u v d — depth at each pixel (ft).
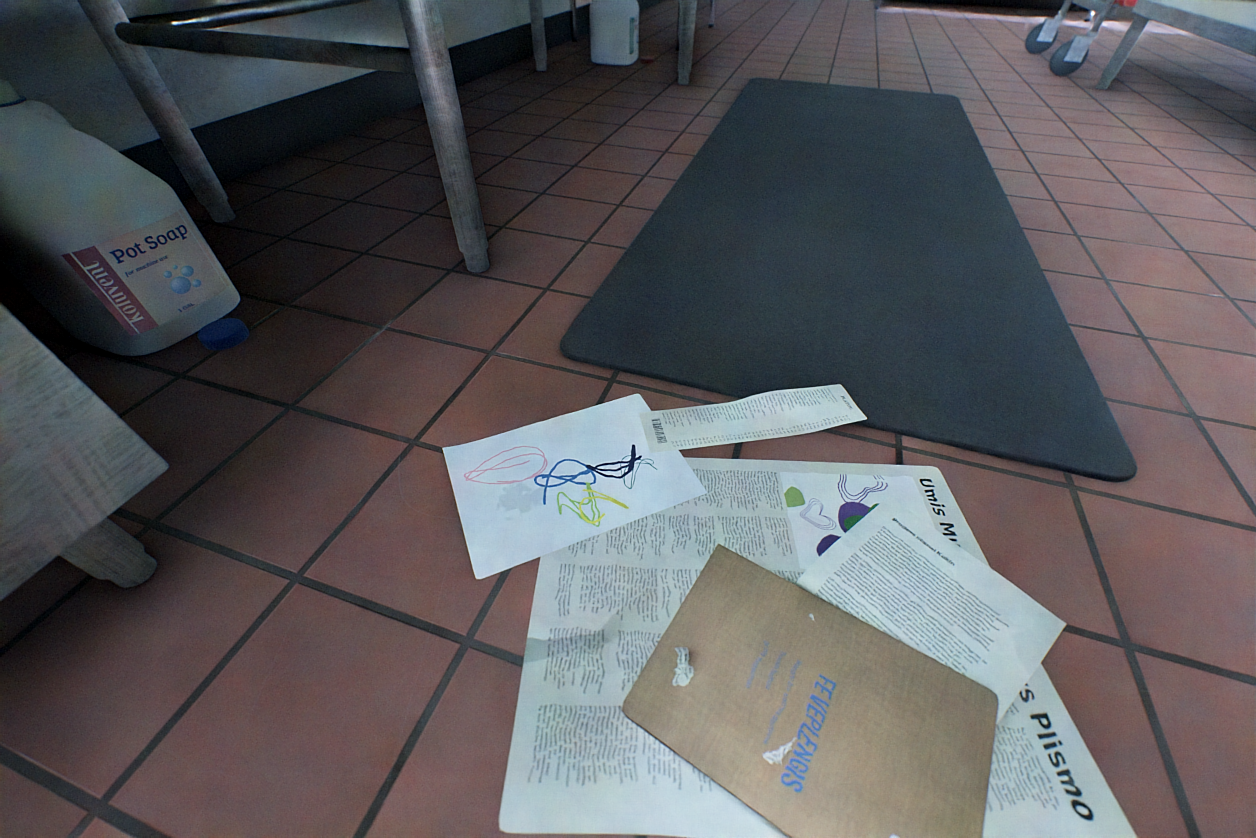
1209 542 1.399
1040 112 4.493
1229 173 3.468
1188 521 1.447
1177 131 4.147
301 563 1.314
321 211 2.822
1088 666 1.162
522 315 2.130
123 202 1.687
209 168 2.558
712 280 2.299
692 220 2.743
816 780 0.989
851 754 1.019
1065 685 1.132
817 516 1.438
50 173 1.557
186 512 1.418
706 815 0.958
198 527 1.385
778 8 9.175
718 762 1.007
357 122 3.846
